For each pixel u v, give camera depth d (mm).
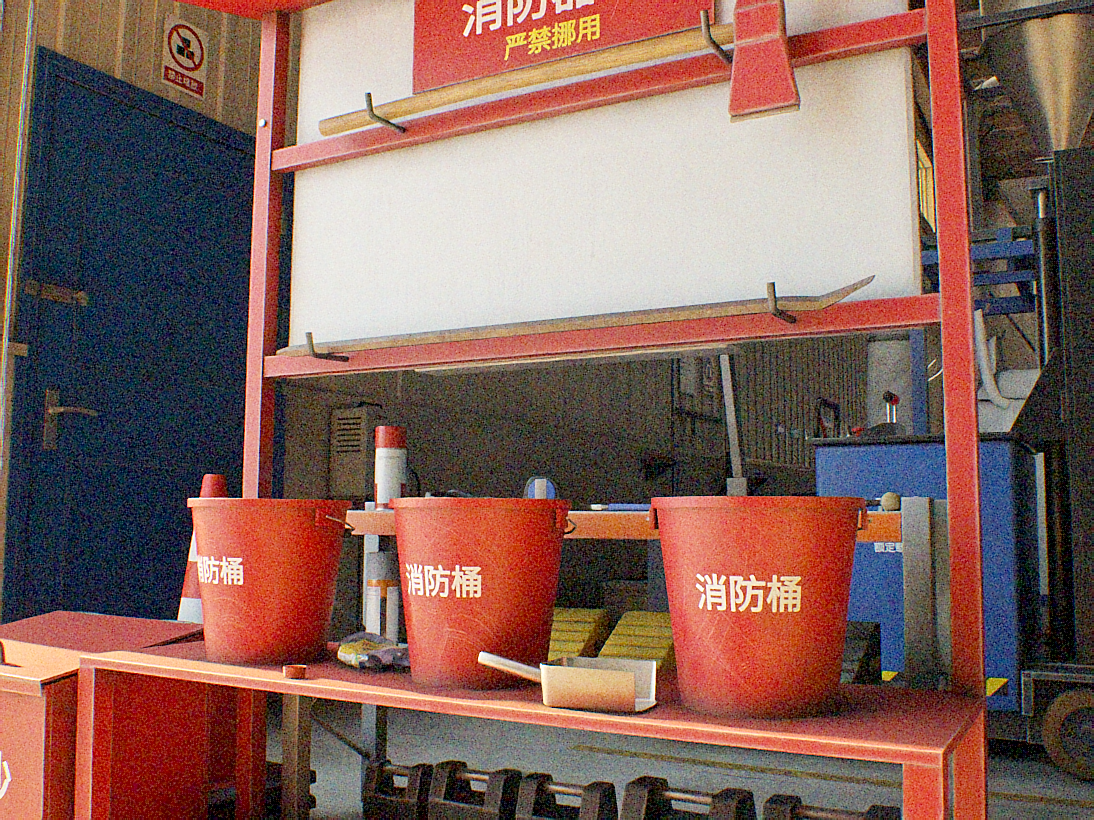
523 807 1814
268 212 2056
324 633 1693
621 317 1588
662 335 1615
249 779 1942
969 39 16892
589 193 1745
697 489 7801
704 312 1524
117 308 3326
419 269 1906
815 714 1219
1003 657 2818
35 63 3102
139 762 1802
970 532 1363
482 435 5214
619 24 1730
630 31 1719
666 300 1657
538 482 1946
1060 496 2942
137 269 3403
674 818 1725
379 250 1957
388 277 1940
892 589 2982
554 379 5936
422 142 1913
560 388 5994
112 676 1684
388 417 4228
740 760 2996
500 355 1758
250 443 2018
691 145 1661
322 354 1859
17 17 3050
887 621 2981
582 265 1739
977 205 5961
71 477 3148
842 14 1556
